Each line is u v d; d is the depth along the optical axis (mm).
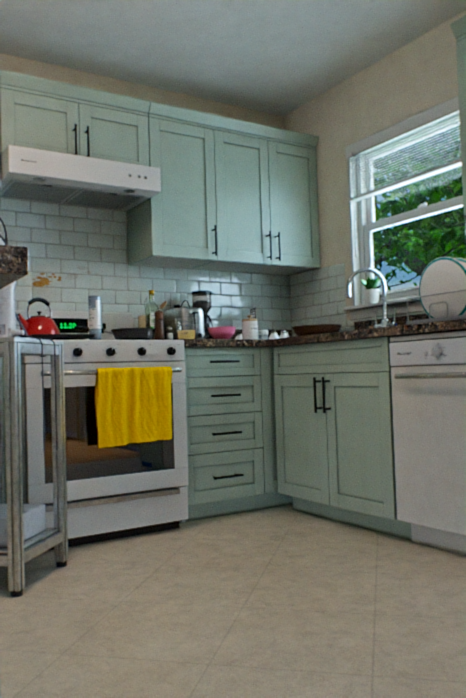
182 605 2098
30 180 3096
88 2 2985
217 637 1835
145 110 3471
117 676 1615
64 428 2608
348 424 2994
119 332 3108
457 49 2788
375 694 1486
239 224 3769
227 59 3568
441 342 2522
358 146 3730
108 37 3298
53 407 2587
